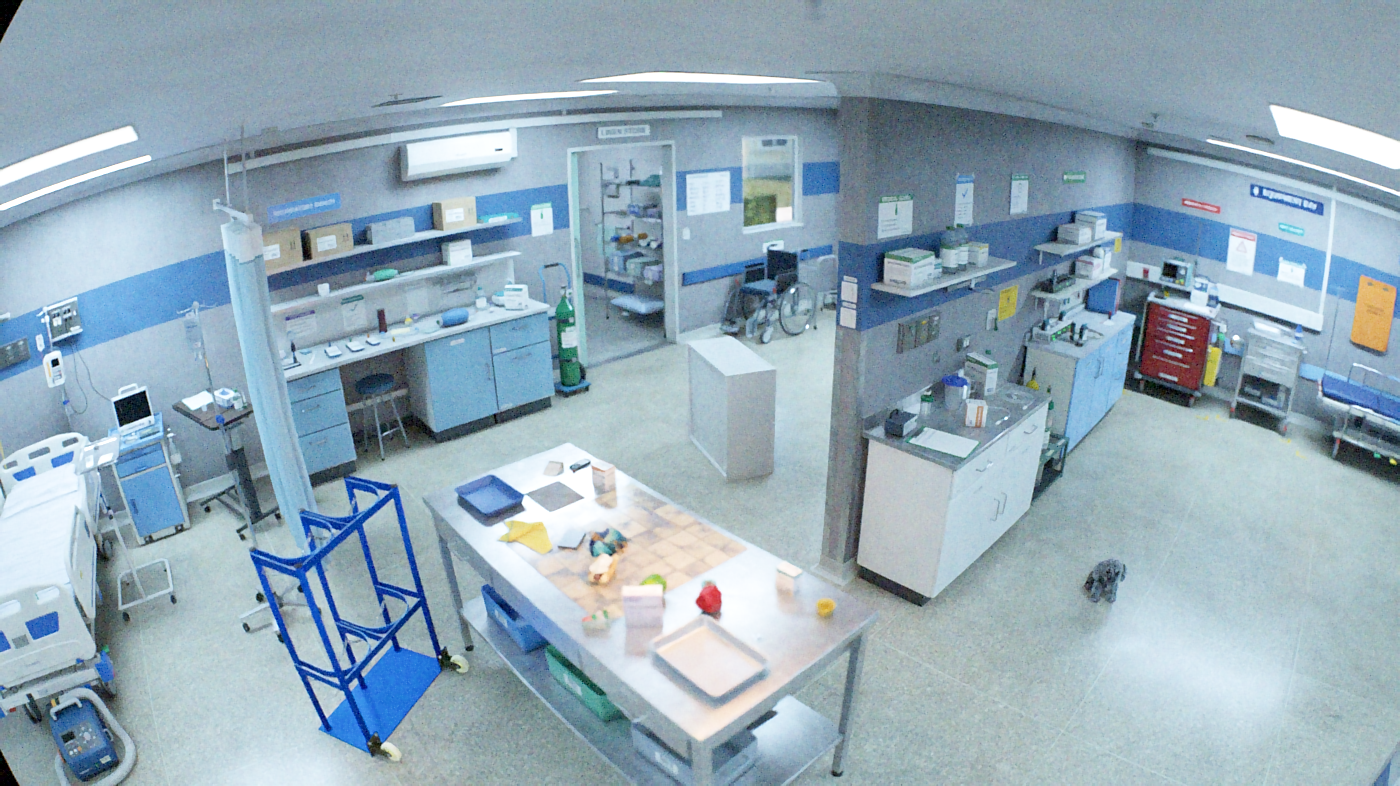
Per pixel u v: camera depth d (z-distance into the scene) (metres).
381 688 2.984
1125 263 6.637
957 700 2.961
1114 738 2.575
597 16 1.232
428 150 5.069
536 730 2.845
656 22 1.366
